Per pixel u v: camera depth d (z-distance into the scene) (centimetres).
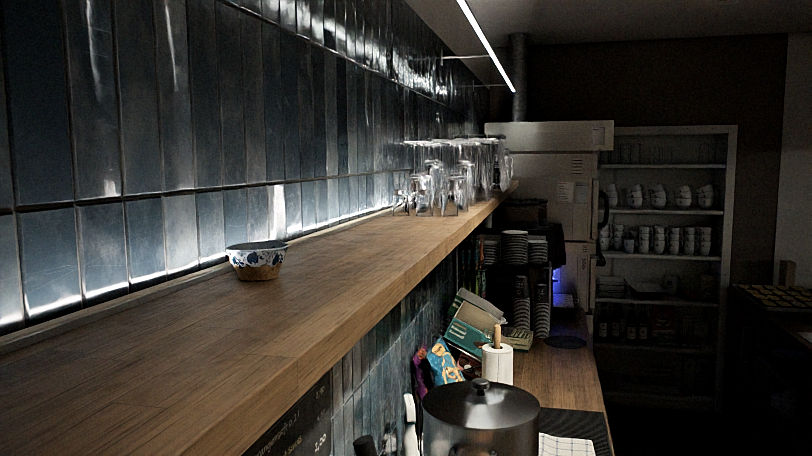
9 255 49.9
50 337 52.0
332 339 53.7
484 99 399.6
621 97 413.2
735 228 406.1
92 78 58.5
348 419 136.4
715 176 428.4
